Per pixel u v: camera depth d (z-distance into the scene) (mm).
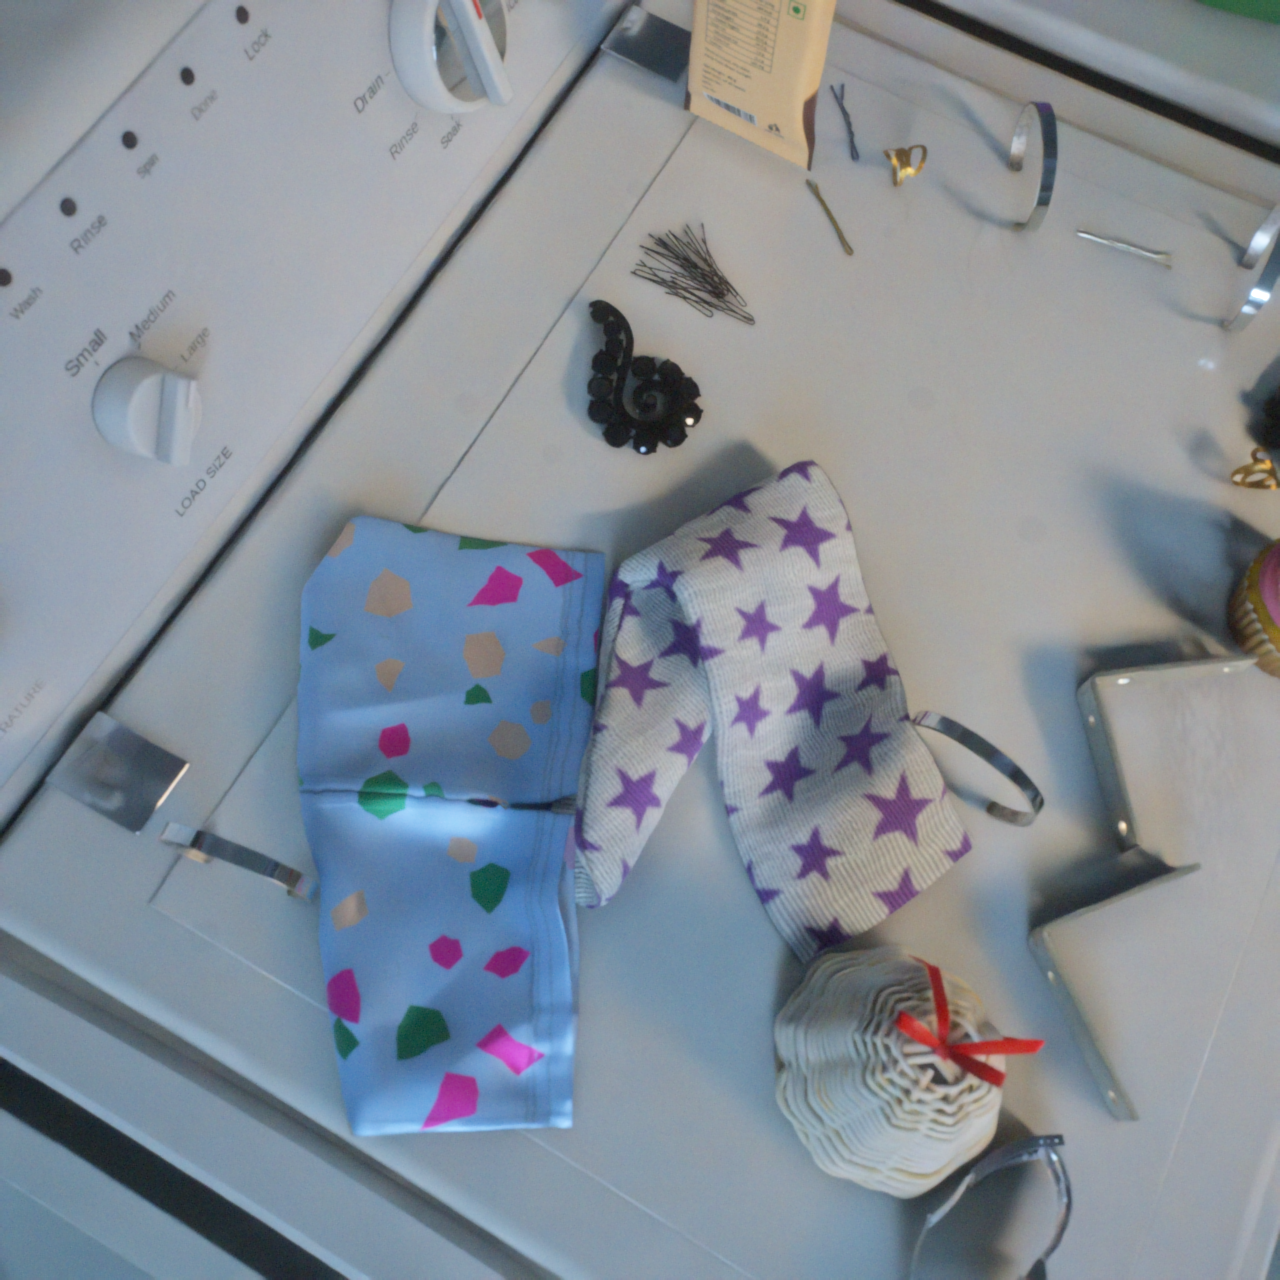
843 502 599
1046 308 644
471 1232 503
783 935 519
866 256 652
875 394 622
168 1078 506
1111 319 643
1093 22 732
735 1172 490
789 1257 480
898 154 653
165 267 517
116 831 529
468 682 554
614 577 565
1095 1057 499
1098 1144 499
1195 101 727
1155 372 632
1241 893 538
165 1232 536
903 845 521
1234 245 662
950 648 574
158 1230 536
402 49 577
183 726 547
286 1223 489
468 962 508
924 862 525
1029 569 590
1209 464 614
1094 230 663
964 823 544
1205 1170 499
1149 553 595
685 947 520
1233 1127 505
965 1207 489
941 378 627
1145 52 726
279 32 529
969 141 681
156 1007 506
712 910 525
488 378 617
